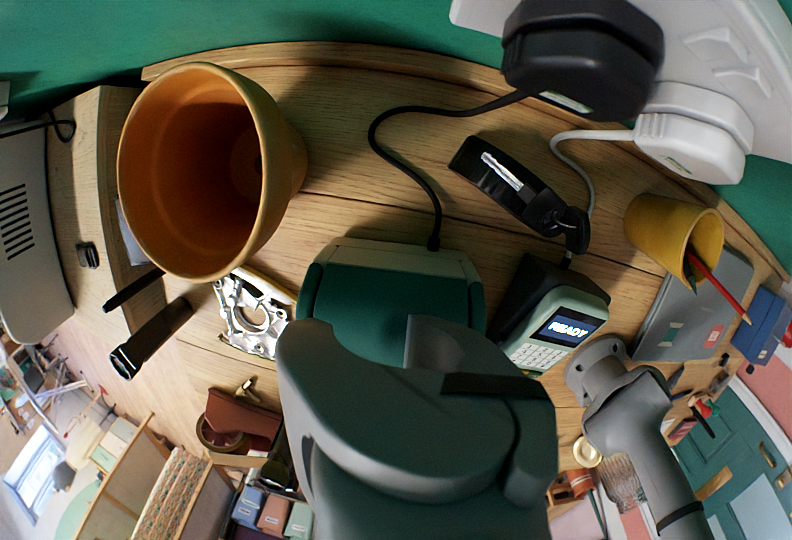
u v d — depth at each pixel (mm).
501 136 226
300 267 288
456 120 222
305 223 267
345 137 231
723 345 342
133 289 217
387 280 194
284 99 213
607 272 280
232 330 323
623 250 267
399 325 179
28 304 153
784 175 58
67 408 1687
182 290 307
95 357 1586
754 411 474
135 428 1882
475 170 194
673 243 173
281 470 274
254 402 396
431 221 264
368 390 73
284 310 305
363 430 57
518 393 71
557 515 1520
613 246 266
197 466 1540
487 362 93
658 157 77
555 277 224
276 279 295
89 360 1639
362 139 232
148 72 164
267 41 169
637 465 177
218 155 210
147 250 144
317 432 60
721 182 56
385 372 83
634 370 255
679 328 295
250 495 1962
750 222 195
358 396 69
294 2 106
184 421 1774
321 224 267
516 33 57
